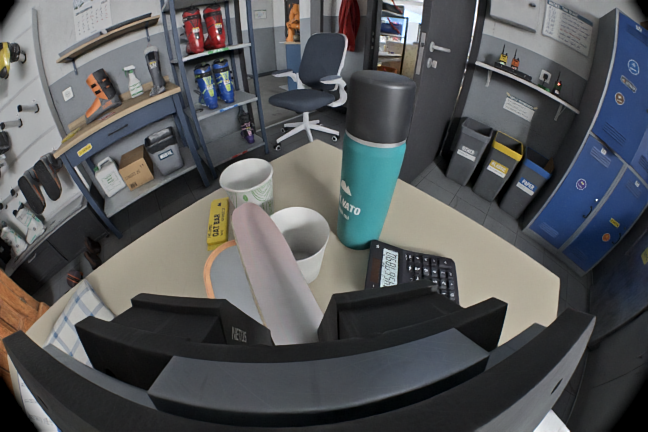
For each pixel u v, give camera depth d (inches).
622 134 14.10
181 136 61.60
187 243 13.02
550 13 21.56
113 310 8.53
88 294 8.09
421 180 65.30
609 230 23.55
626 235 19.71
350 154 8.82
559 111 36.04
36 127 19.48
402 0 212.99
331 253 12.91
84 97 31.75
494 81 48.59
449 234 13.85
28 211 20.85
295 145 79.94
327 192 16.97
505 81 45.81
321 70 67.40
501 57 39.48
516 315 8.90
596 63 16.89
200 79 48.42
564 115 35.26
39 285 23.46
